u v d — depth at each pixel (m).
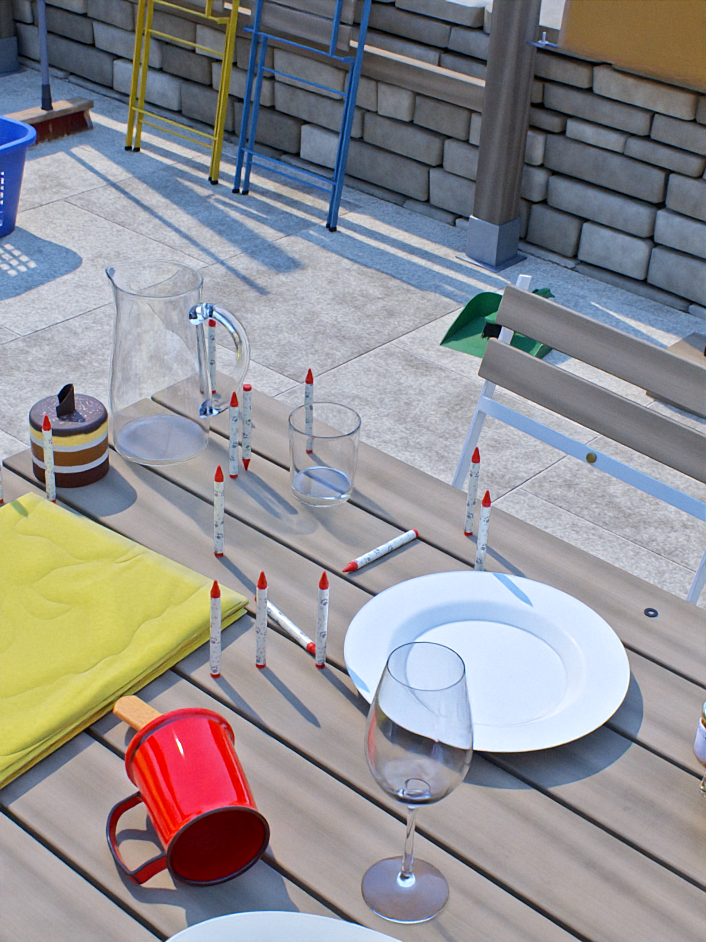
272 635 1.498
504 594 1.539
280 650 1.479
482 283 4.009
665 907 1.224
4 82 5.218
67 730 1.343
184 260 4.041
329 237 4.219
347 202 4.444
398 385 3.509
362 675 1.415
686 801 1.328
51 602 1.493
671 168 3.792
